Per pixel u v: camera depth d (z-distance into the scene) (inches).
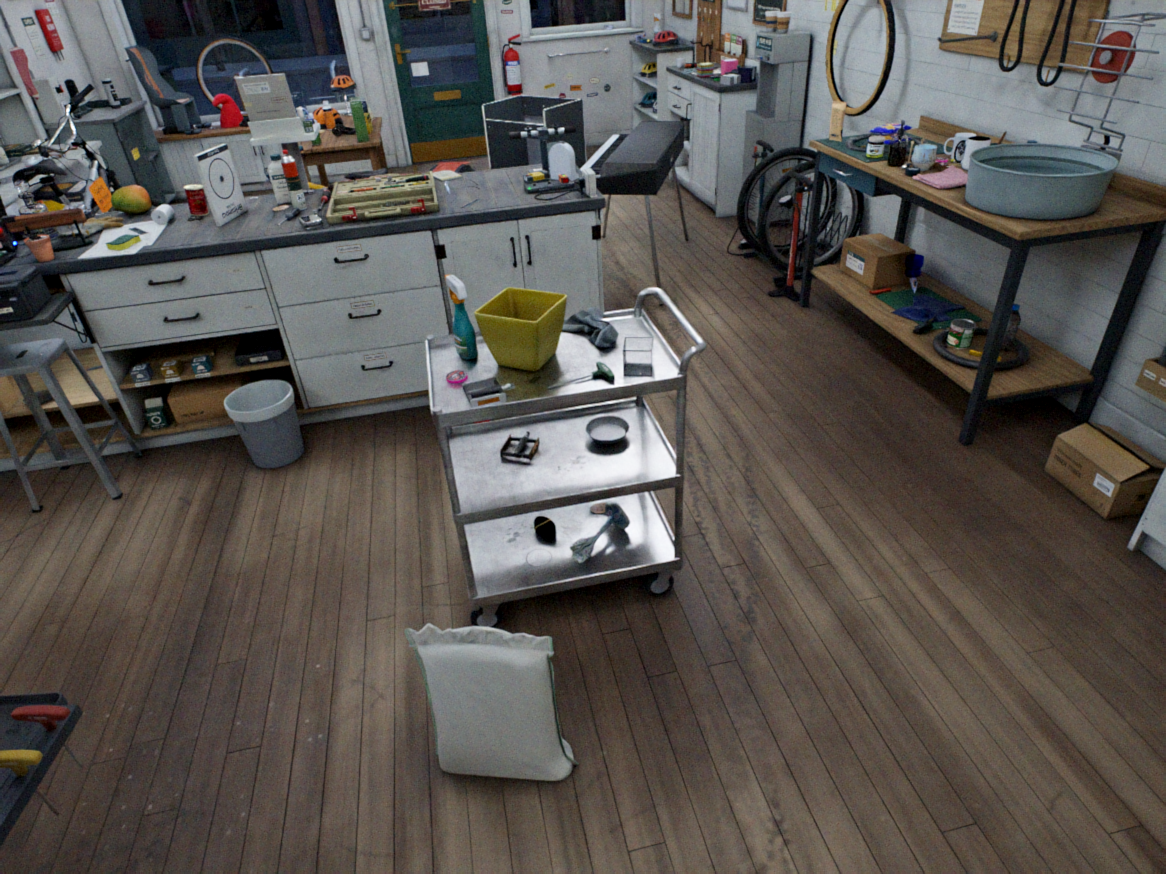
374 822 69.87
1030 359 118.88
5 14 206.85
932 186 113.05
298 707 81.21
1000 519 100.16
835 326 151.89
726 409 127.53
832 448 116.14
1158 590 88.15
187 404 124.62
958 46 132.26
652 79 276.05
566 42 280.52
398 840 68.32
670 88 233.81
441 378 77.89
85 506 114.60
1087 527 97.89
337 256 114.90
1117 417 112.48
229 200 118.93
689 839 66.88
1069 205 95.88
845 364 138.35
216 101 257.98
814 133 187.61
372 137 200.99
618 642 86.25
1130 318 108.19
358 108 191.91
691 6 253.07
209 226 117.32
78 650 90.00
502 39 275.43
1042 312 124.23
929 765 71.45
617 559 89.39
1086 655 81.00
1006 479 107.25
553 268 123.28
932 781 70.10
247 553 103.17
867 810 68.15
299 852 67.91
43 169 139.67
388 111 280.41
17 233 116.06
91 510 113.64
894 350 141.84
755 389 132.60
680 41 270.10
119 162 226.33
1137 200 102.14
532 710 66.59
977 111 131.31
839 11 160.44
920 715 76.03
